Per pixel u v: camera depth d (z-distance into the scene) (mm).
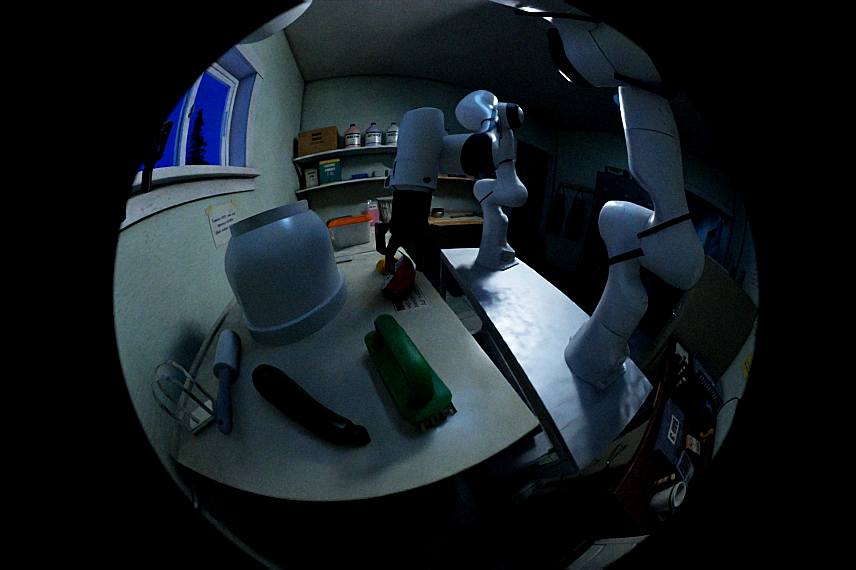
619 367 305
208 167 149
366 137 1158
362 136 1252
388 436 165
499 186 600
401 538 319
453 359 266
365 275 489
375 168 1495
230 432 86
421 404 166
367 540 264
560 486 381
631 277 215
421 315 352
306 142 910
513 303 571
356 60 542
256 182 518
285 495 66
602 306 277
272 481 74
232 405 131
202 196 181
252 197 511
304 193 1300
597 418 224
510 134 482
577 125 1355
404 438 165
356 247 700
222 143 208
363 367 246
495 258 768
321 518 253
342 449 142
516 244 2861
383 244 324
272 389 146
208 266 271
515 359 389
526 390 346
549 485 465
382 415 187
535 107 1323
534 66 537
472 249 998
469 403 205
